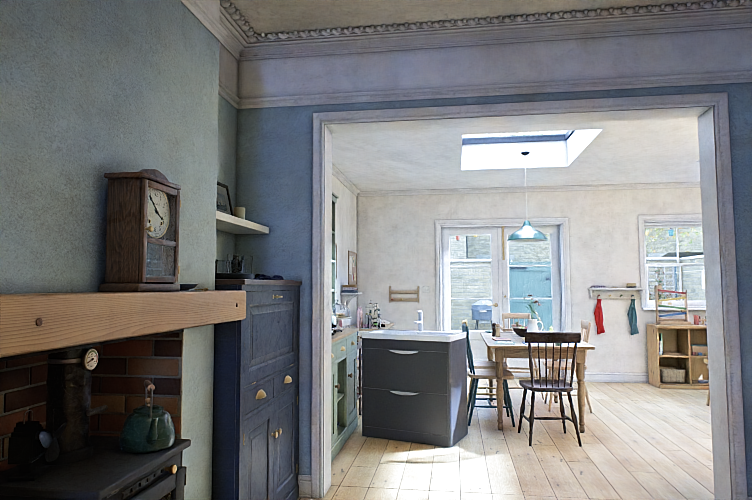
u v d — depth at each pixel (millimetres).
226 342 2486
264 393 2709
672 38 3206
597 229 7409
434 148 5428
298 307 3391
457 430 4480
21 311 1147
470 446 4362
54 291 1500
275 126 3525
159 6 2059
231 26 3236
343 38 3395
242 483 2470
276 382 2959
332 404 4095
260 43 3465
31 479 1540
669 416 5342
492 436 4650
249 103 3547
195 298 1917
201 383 2358
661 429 4859
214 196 2511
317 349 3365
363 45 3451
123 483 1561
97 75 1694
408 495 3343
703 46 3178
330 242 3589
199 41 2383
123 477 1569
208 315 2016
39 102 1454
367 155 5709
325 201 3465
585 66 3267
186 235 2244
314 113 3471
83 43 1631
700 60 3175
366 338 4715
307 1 2992
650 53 3218
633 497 3300
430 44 3390
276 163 3506
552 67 3295
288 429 3166
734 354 3024
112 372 2229
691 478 3621
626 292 7284
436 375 4417
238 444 2445
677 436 4632
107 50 1745
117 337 1475
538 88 3286
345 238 7073
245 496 2505
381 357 4642
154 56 2020
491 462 3963
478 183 7283
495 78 3340
